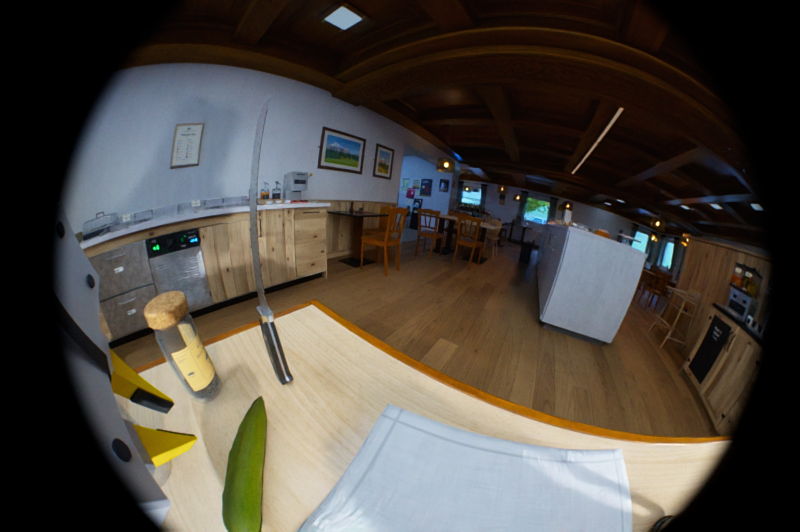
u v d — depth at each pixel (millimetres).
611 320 1291
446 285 2573
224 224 1161
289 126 1796
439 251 4151
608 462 91
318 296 1890
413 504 100
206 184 1241
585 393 916
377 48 1321
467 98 2443
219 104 961
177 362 100
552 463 123
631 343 1386
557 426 172
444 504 100
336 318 375
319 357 270
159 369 116
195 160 1028
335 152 2512
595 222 6136
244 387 177
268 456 111
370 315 1720
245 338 260
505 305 2188
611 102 918
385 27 1014
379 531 70
